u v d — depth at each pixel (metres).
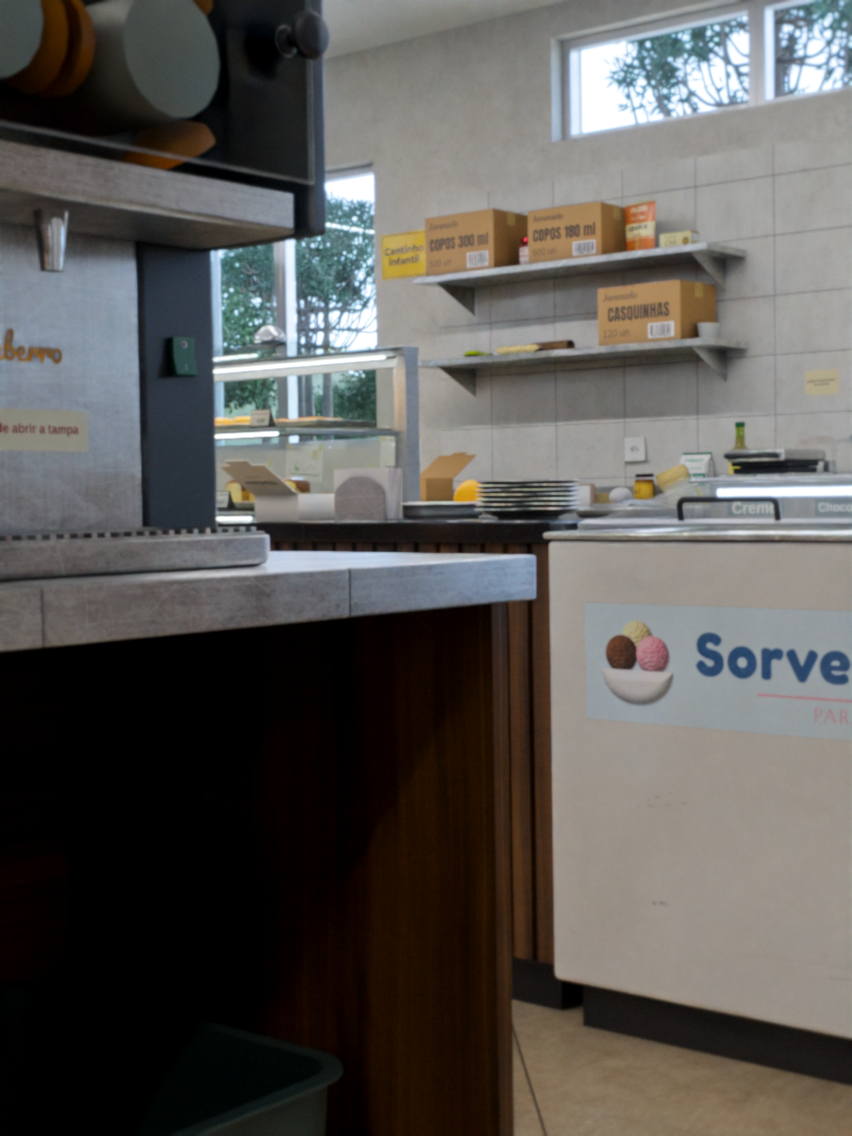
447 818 1.371
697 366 5.844
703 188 5.800
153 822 1.601
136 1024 1.484
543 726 3.021
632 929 2.859
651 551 2.803
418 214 6.606
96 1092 1.518
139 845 1.615
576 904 2.930
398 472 3.312
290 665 1.477
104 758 1.643
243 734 1.518
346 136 6.828
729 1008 2.746
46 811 1.666
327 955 1.463
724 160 5.744
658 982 2.830
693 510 3.418
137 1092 1.483
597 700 2.884
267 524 3.398
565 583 2.916
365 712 1.423
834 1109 2.571
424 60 6.555
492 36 6.343
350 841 1.440
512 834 3.090
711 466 5.741
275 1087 1.375
